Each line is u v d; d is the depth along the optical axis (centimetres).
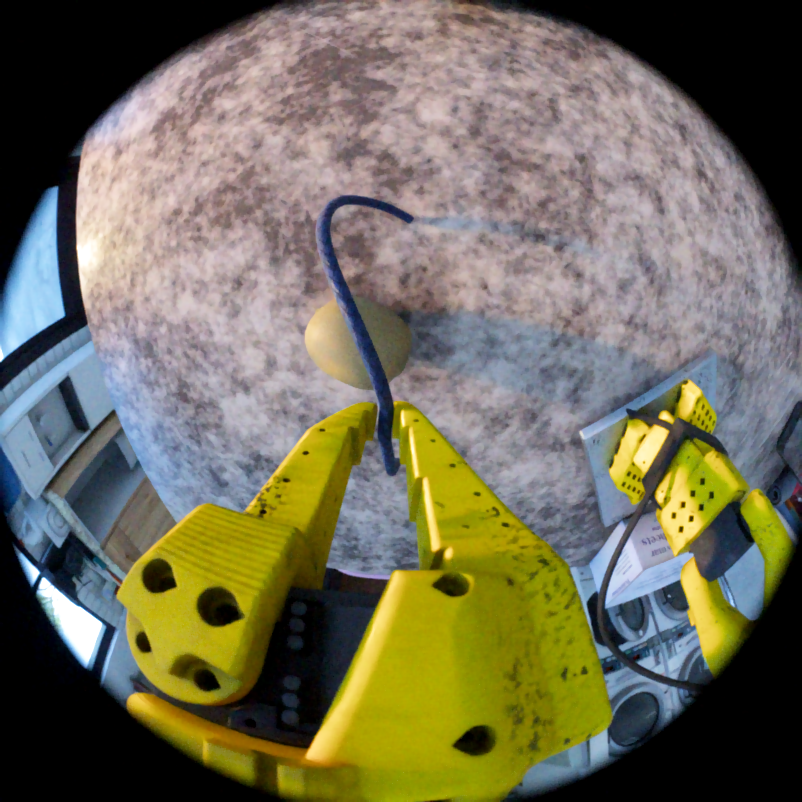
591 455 19.4
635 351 16.1
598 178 11.0
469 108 9.9
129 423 21.9
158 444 22.9
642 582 21.1
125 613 89.8
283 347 17.4
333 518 6.8
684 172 8.9
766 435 19.1
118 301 15.4
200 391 19.4
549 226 13.0
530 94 8.8
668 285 13.5
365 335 8.0
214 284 15.3
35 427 52.2
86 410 79.4
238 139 10.6
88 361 79.2
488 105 9.7
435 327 16.5
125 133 7.9
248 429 20.9
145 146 9.3
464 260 14.5
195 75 6.8
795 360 12.9
